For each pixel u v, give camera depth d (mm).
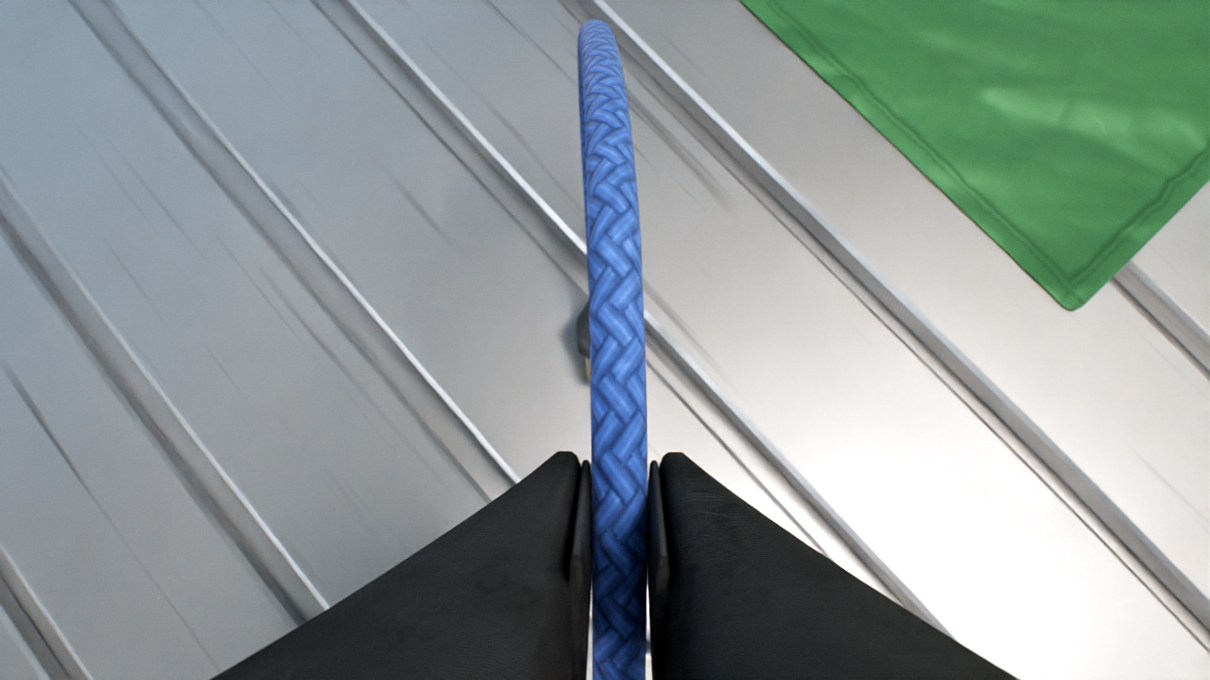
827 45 302
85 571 255
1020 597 255
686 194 288
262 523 260
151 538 258
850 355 274
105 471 263
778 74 300
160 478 262
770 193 301
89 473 263
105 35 316
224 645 250
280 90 297
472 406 269
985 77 299
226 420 267
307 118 294
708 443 266
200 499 262
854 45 302
